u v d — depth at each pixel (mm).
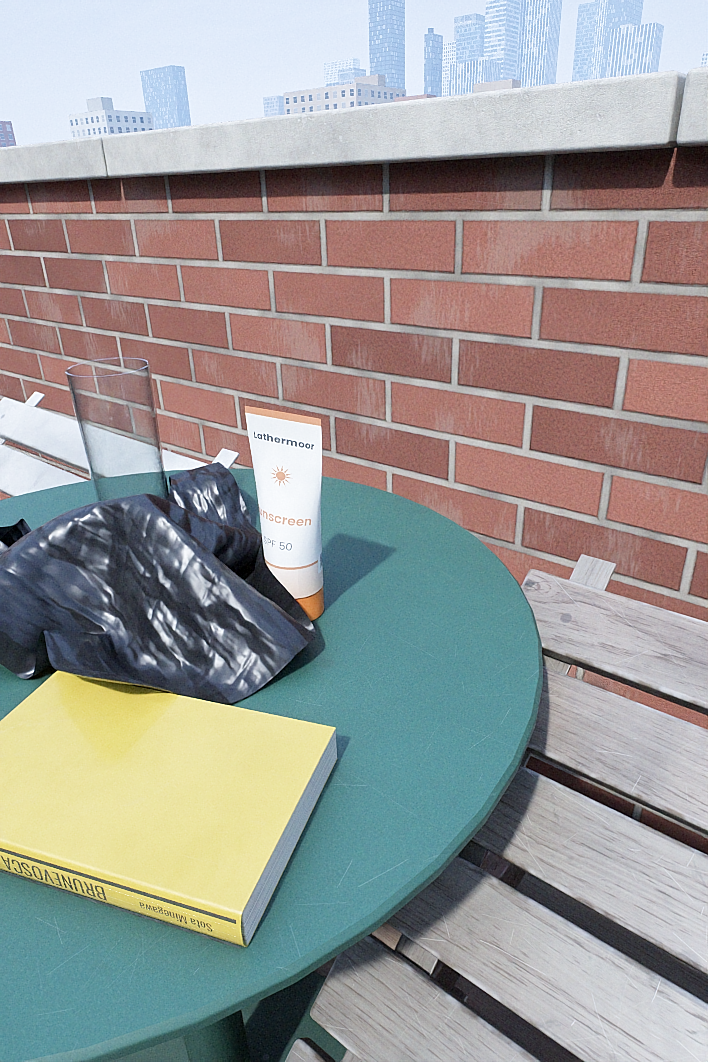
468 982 960
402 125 783
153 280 1198
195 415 1266
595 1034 400
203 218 1069
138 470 864
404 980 452
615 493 821
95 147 1117
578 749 486
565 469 850
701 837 927
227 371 1167
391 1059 432
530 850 464
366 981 460
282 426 446
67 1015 263
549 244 761
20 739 366
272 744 357
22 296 1484
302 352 1046
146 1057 870
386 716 405
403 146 792
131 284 1239
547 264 771
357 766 371
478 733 391
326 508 670
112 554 476
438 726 397
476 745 382
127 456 889
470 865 474
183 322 1190
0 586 450
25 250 1411
